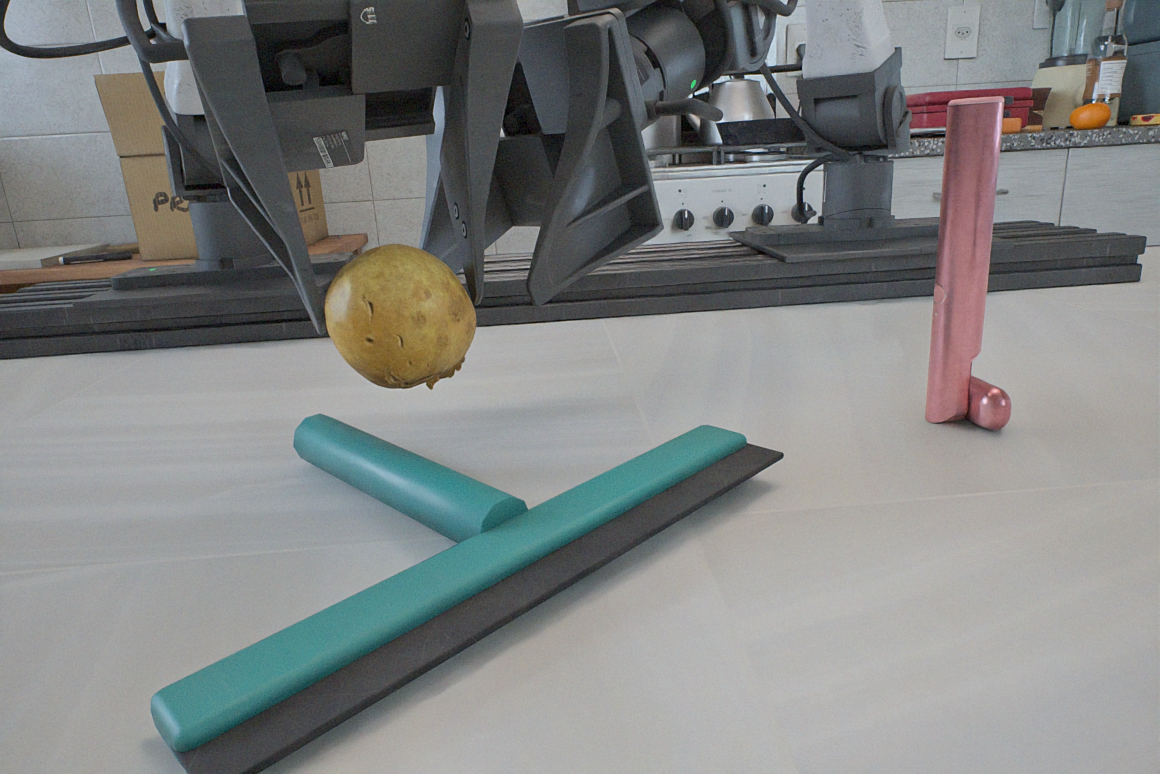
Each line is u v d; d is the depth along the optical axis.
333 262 0.692
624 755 0.190
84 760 0.199
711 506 0.316
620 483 0.301
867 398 0.432
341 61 0.314
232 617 0.258
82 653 0.243
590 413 0.434
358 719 0.208
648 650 0.229
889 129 0.671
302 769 0.192
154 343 0.647
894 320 0.604
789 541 0.286
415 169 1.959
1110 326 0.551
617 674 0.219
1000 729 0.192
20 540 0.321
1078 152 1.512
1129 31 1.819
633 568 0.273
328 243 1.800
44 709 0.218
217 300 0.640
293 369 0.561
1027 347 0.512
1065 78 1.729
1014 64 1.962
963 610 0.239
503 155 0.416
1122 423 0.377
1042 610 0.237
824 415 0.410
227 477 0.374
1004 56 1.955
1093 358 0.480
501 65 0.299
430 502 0.293
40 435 0.450
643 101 0.353
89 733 0.208
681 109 0.366
